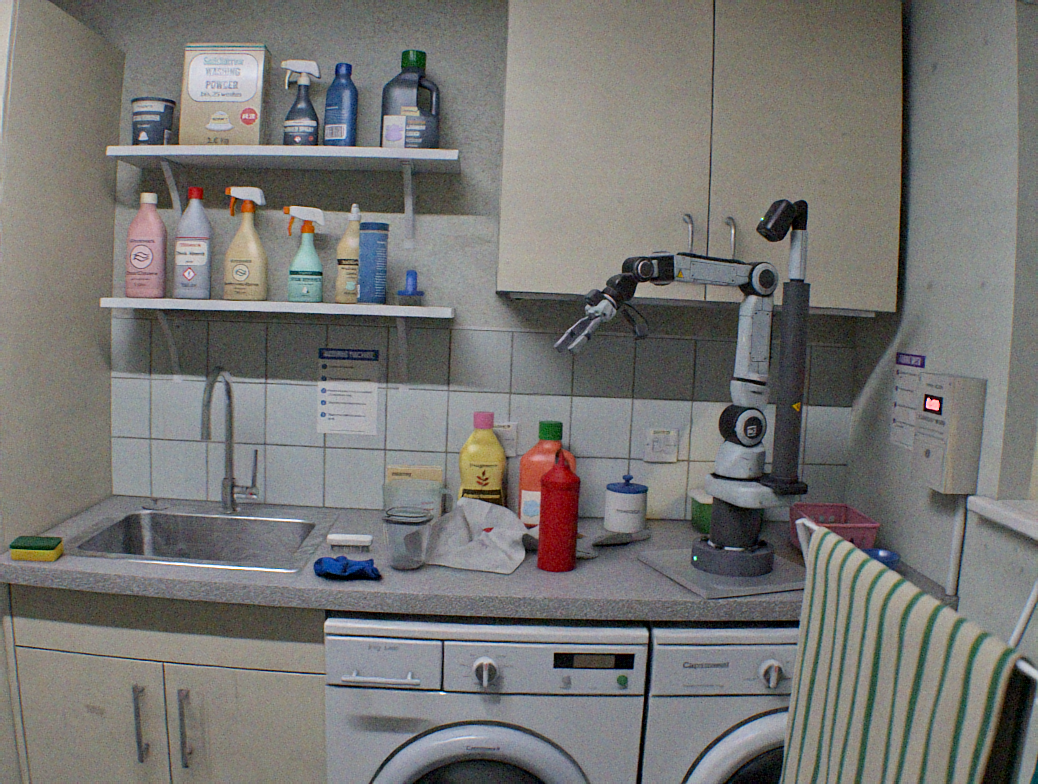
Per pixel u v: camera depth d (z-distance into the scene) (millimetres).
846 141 1931
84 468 2083
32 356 1796
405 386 2260
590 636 1638
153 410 2247
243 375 2246
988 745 616
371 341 2248
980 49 1625
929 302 1875
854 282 1961
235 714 1693
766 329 1782
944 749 683
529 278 1939
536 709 1651
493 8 2182
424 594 1639
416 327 2250
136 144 2046
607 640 1640
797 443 1712
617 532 2163
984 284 1639
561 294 1995
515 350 2261
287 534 2125
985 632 658
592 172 1922
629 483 2189
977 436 1632
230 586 1628
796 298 1683
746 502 1708
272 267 2227
